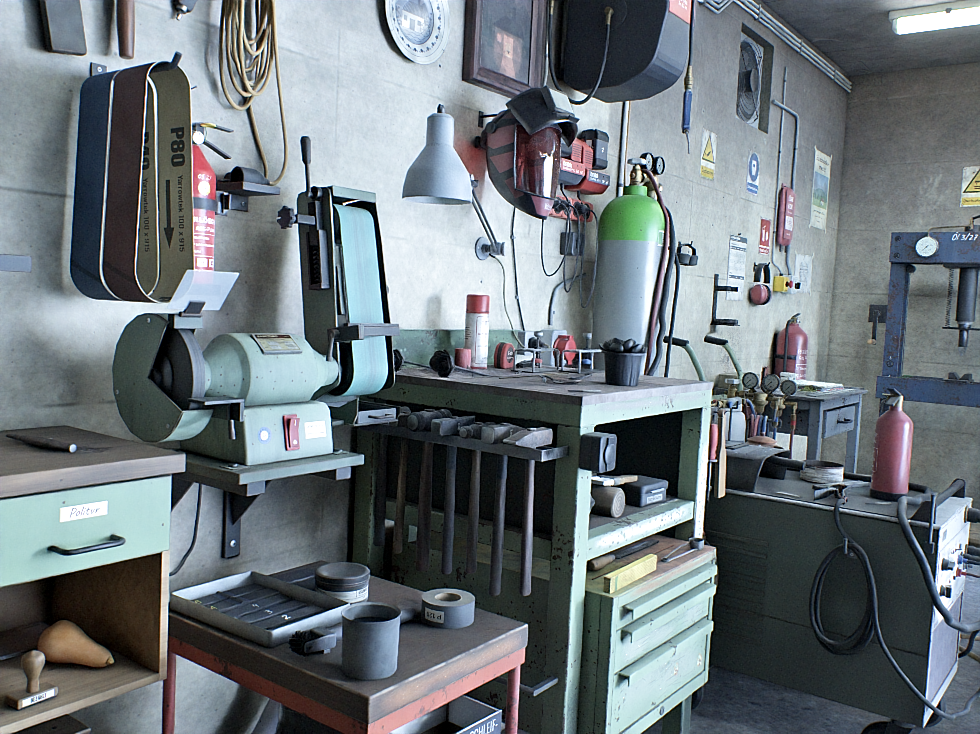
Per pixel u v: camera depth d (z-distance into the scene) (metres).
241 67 1.775
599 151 2.916
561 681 1.857
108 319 1.676
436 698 1.401
